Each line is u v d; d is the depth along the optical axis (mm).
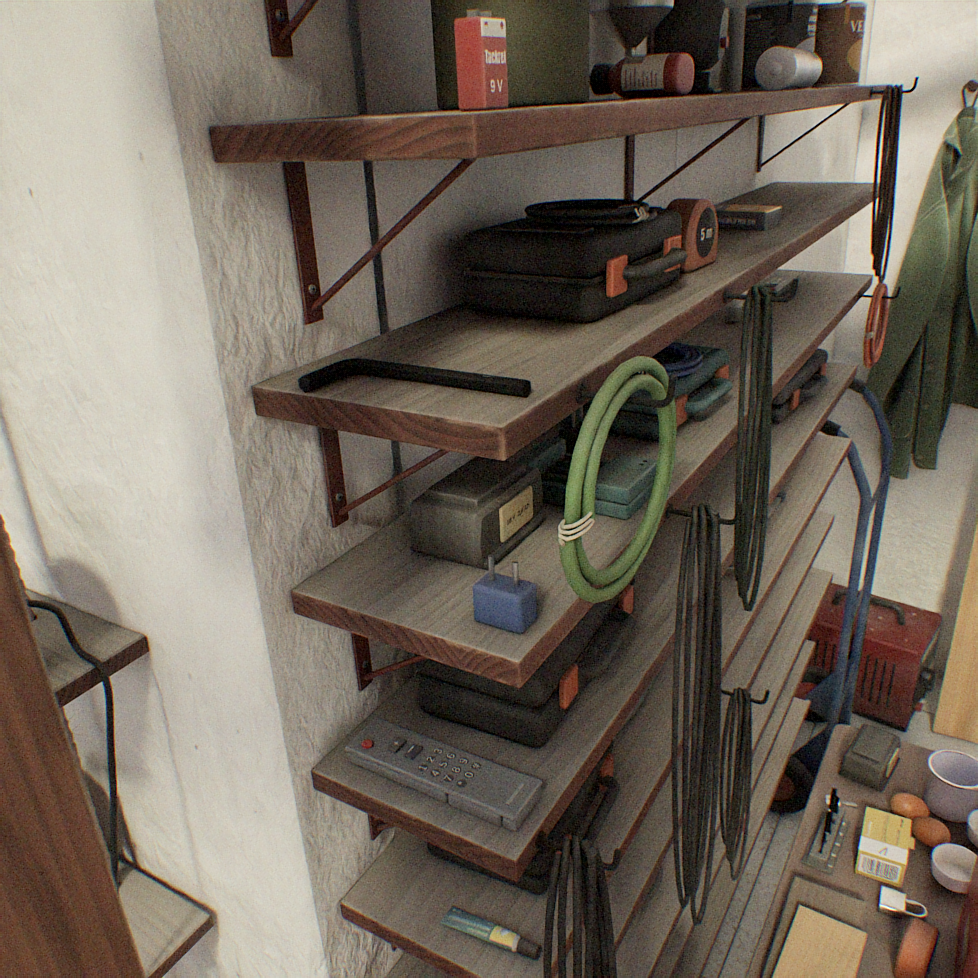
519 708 716
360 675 756
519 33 521
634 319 704
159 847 863
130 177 520
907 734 2585
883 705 2588
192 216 523
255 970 857
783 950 1122
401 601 636
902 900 1219
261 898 787
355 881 815
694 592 946
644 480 752
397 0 650
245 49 534
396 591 649
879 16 2222
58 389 647
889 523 2710
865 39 2202
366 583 662
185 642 687
